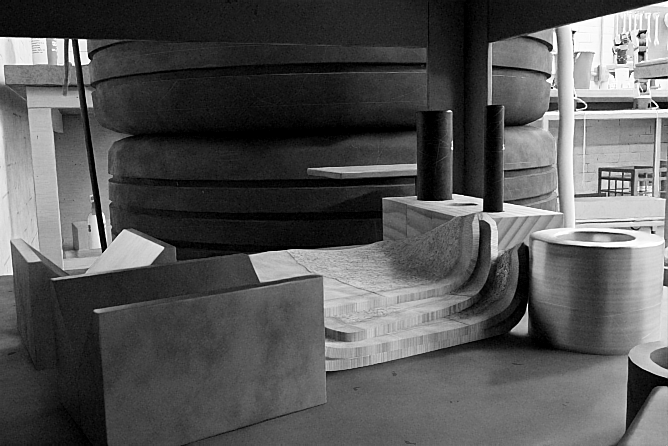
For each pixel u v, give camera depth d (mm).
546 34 800
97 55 809
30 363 282
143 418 195
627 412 200
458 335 290
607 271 271
